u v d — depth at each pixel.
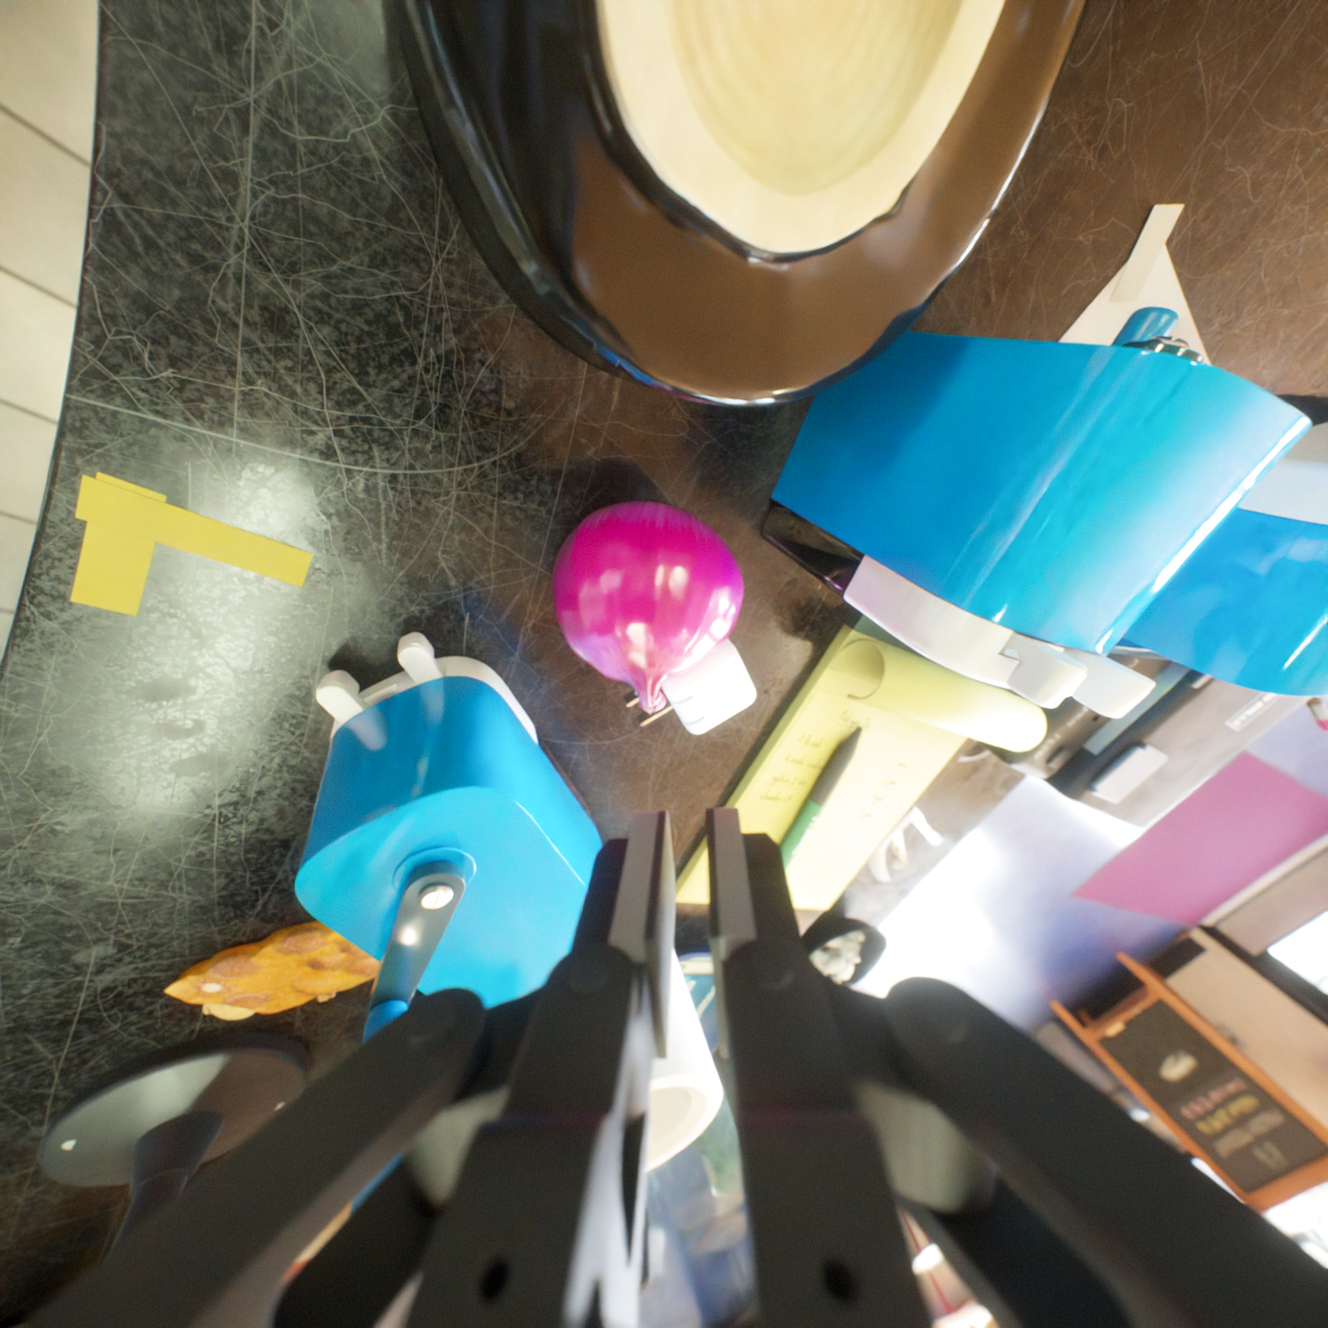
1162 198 0.215
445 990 0.077
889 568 0.166
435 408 0.172
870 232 0.118
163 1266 0.055
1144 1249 0.050
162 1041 0.268
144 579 0.173
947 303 0.208
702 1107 0.254
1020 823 2.434
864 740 0.312
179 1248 0.056
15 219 0.759
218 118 0.136
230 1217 0.058
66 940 0.227
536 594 0.213
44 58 0.716
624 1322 0.062
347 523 0.181
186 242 0.142
